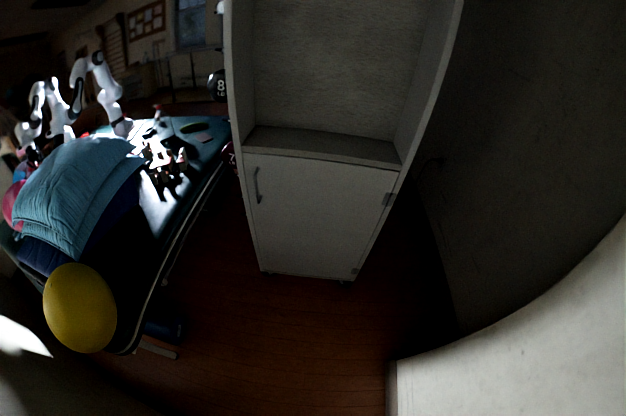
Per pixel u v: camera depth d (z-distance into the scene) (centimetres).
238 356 80.4
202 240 120.6
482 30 68.5
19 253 21.0
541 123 48.0
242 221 134.7
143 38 249.9
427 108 40.1
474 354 37.2
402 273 120.5
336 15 36.6
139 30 231.5
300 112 56.1
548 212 47.4
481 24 67.3
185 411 55.8
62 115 45.4
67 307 20.4
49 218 25.2
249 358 80.7
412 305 106.5
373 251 129.7
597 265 12.4
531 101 50.9
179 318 78.6
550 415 9.4
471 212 94.5
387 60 43.7
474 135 93.0
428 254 131.4
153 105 287.1
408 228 146.2
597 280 11.8
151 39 257.7
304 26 39.0
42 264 25.0
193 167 88.7
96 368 46.9
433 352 54.4
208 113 254.1
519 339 25.8
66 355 33.1
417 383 56.7
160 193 75.2
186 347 77.7
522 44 45.0
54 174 28.4
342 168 53.9
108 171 47.1
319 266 91.1
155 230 63.0
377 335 94.3
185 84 341.8
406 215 155.1
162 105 281.5
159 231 63.2
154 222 65.2
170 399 57.5
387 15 35.2
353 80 48.6
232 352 81.2
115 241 56.3
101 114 285.8
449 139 118.0
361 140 58.4
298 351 86.2
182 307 90.8
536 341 21.2
